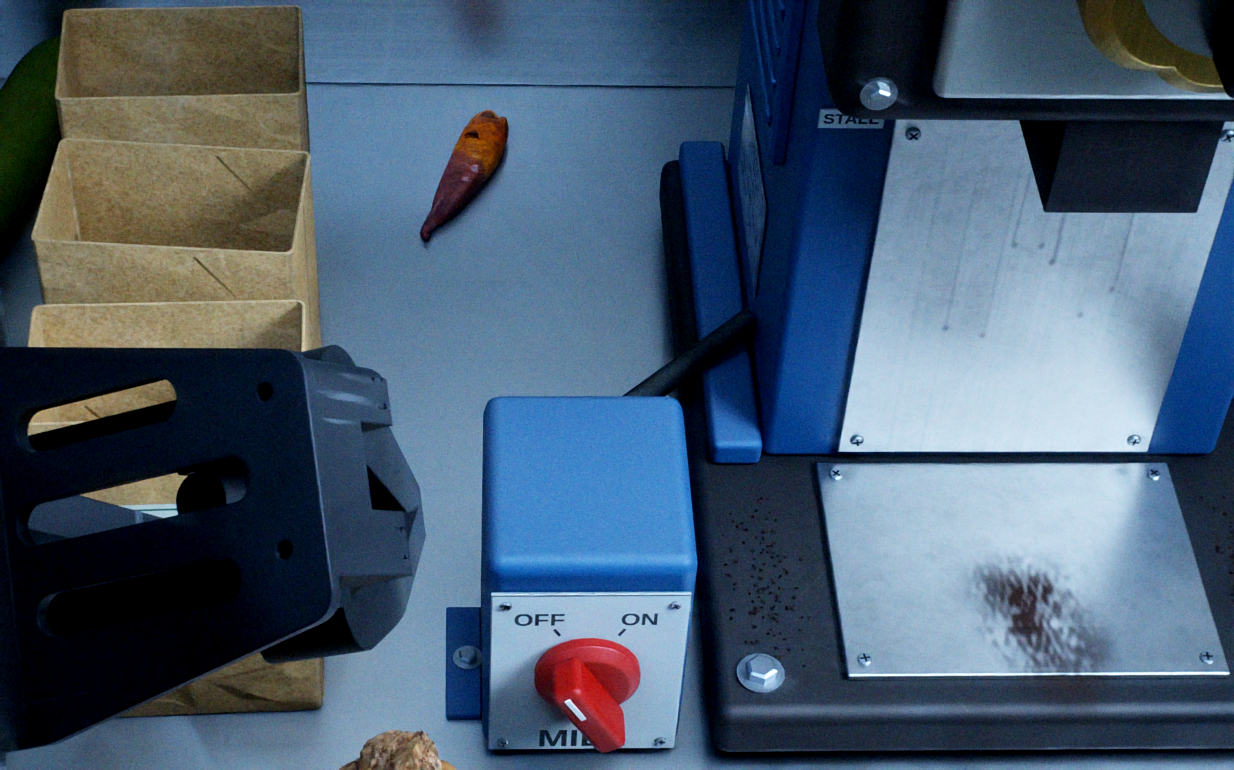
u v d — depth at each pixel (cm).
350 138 104.3
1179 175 69.4
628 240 100.4
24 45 104.7
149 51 86.8
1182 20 59.6
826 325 82.0
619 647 76.1
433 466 90.5
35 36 104.3
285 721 81.5
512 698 78.3
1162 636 81.4
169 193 81.6
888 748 80.1
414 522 45.3
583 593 74.7
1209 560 84.5
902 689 79.6
